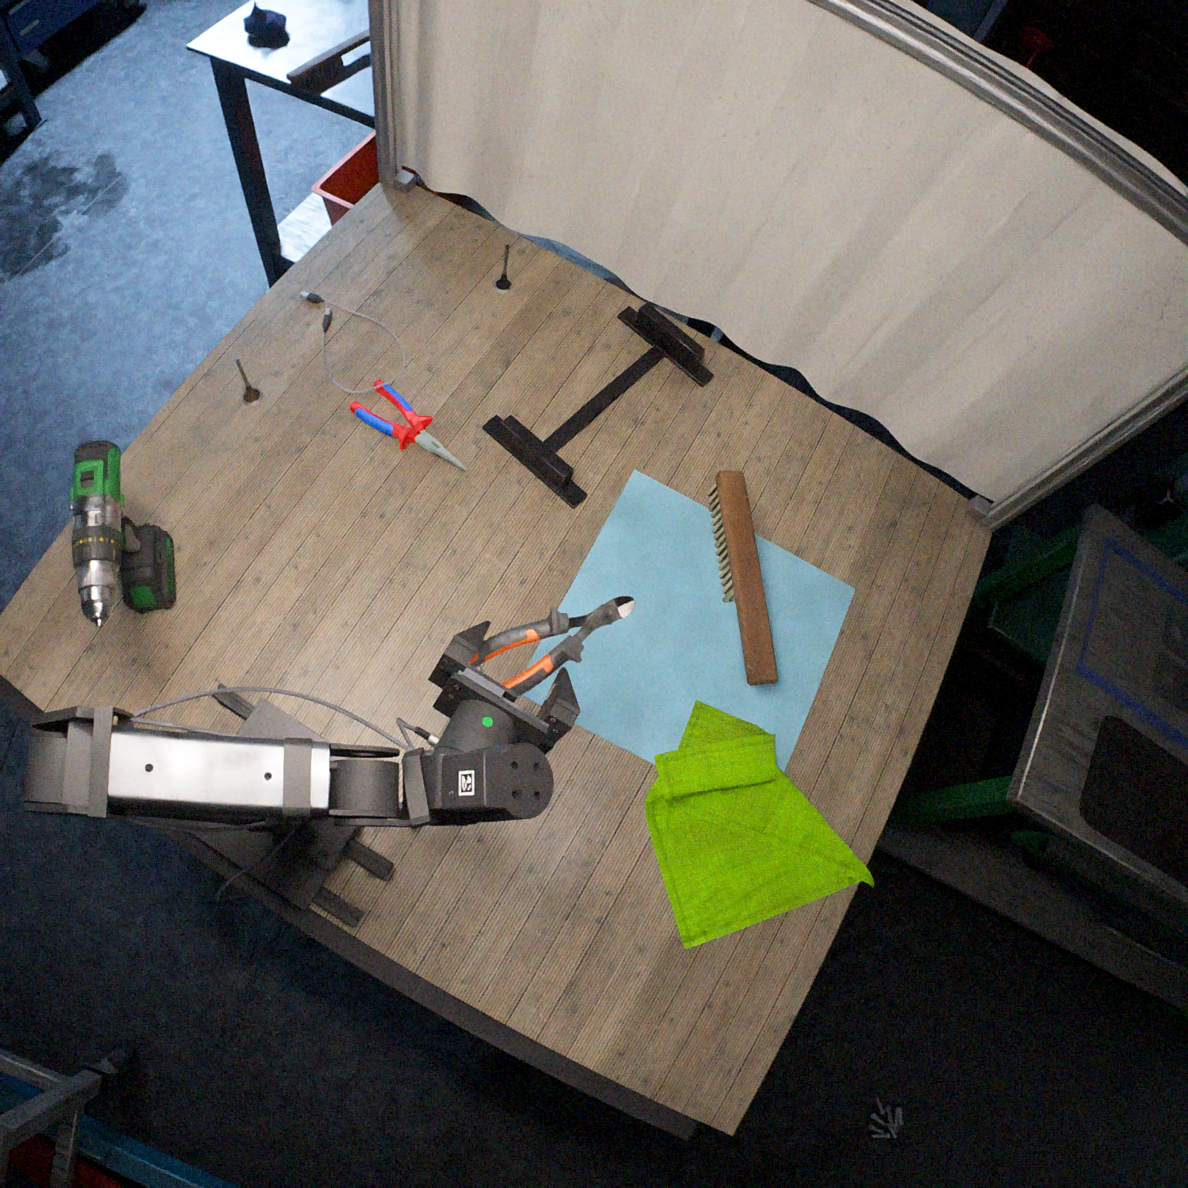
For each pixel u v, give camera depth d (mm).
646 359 1200
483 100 1060
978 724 1862
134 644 955
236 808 551
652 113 950
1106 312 822
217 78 1431
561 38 887
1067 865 1185
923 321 1010
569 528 1100
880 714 1086
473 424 1128
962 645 1737
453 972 897
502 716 701
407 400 1125
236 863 872
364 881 915
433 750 681
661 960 938
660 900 962
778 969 954
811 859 1004
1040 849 1191
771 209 995
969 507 1210
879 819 1038
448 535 1070
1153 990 1708
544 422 1147
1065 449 1055
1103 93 2037
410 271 1198
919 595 1156
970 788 1259
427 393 1133
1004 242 838
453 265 1214
